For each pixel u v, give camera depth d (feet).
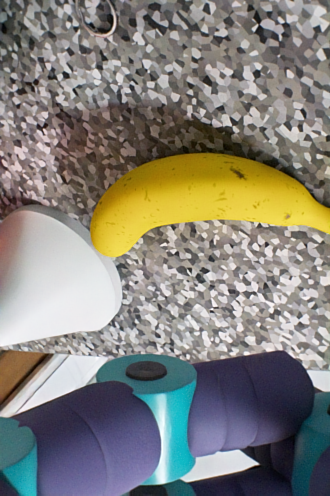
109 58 1.442
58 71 1.522
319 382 4.732
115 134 1.538
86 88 1.510
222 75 1.340
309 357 1.603
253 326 1.636
